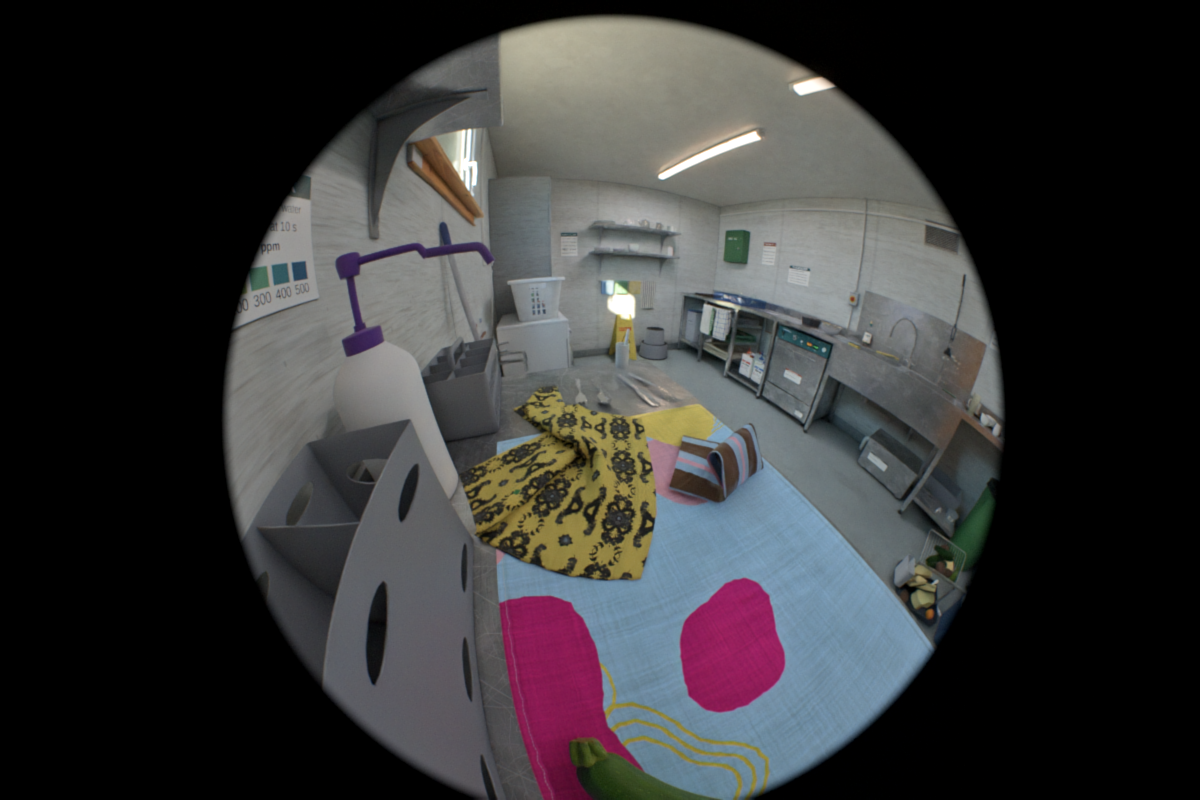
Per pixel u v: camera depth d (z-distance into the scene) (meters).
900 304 1.159
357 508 0.158
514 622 0.162
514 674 0.125
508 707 0.102
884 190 0.757
